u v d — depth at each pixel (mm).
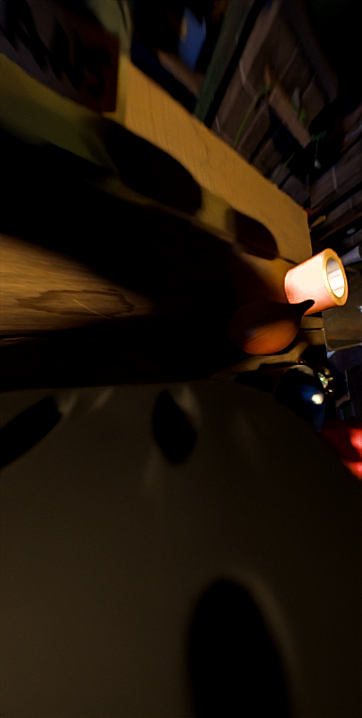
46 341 99
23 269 94
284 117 862
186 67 822
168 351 142
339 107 1248
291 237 270
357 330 1157
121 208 125
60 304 103
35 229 98
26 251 95
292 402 146
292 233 273
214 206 178
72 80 66
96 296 114
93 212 115
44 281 99
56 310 102
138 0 658
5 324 90
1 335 91
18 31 56
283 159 1228
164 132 148
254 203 218
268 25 688
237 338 146
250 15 728
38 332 98
